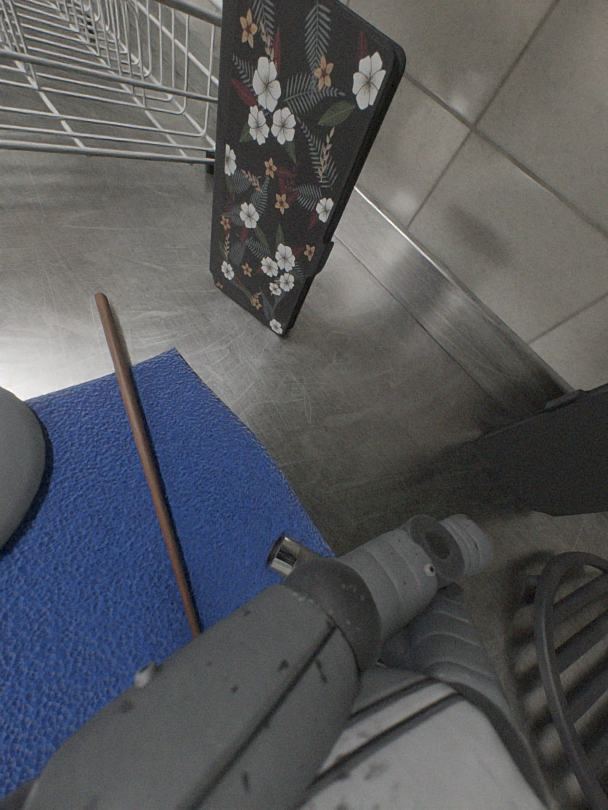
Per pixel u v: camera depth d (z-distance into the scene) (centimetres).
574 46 19.3
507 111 22.9
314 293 29.3
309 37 11.4
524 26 20.5
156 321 20.6
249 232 19.0
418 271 31.2
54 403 15.4
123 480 14.9
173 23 29.4
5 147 20.8
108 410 16.3
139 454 15.3
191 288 23.5
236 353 21.8
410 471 22.3
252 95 13.7
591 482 20.7
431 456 23.9
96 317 19.0
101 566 12.9
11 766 9.6
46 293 18.6
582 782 14.5
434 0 23.1
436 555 6.6
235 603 14.0
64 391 15.9
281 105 13.4
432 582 6.1
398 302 34.7
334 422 22.0
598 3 18.0
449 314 30.8
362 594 5.1
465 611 7.0
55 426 14.9
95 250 21.8
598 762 14.9
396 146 29.7
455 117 25.4
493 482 25.1
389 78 11.0
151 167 29.9
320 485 18.9
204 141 37.1
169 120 36.4
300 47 11.7
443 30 23.5
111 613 12.3
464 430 27.2
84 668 11.2
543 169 22.9
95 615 12.1
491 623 18.5
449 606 7.1
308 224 16.5
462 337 30.9
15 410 14.1
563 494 22.5
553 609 18.8
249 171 16.3
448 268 31.2
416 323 33.8
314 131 13.3
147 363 18.6
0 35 27.0
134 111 34.3
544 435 21.5
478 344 30.0
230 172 16.9
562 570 20.6
